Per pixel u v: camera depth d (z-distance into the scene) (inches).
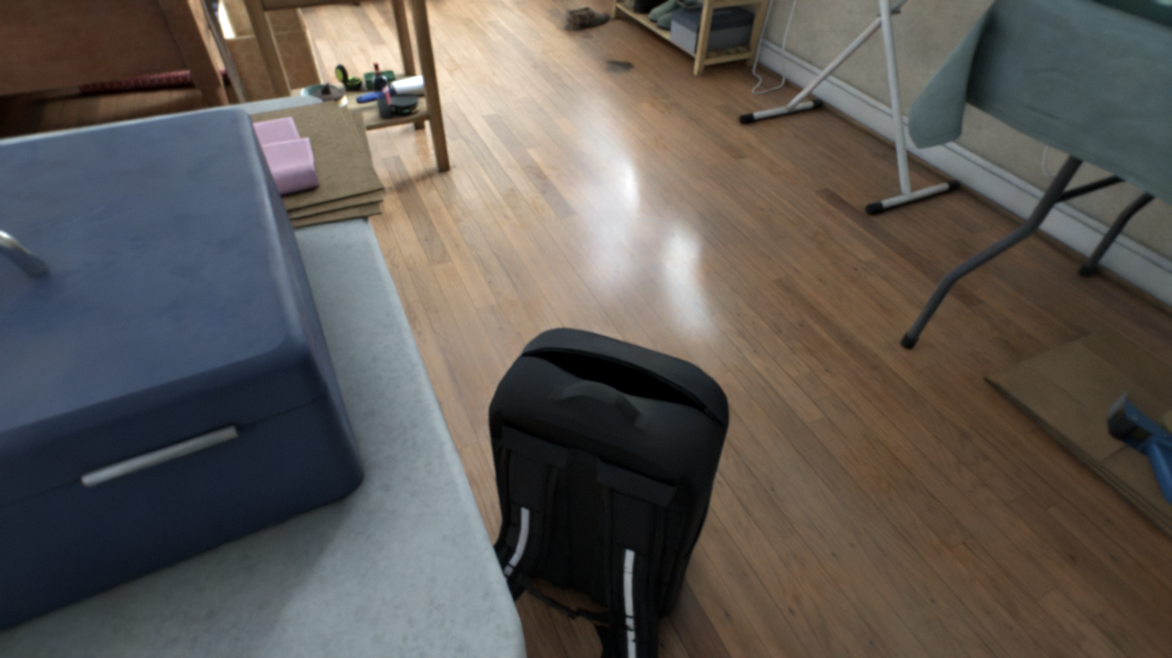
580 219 69.47
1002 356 55.62
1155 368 53.80
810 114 90.89
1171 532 43.11
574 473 29.60
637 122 87.40
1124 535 43.17
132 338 9.09
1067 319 59.51
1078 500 45.09
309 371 9.31
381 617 10.14
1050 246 68.26
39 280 9.97
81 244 10.68
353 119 22.79
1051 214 68.01
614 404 26.38
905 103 81.25
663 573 32.03
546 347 30.12
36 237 10.79
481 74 98.09
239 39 75.37
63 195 11.75
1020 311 60.17
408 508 11.58
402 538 11.14
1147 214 60.47
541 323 57.03
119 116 84.28
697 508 27.91
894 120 71.59
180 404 8.53
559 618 38.04
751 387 52.10
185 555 10.50
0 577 8.97
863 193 75.24
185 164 12.70
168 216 11.35
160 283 10.00
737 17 99.36
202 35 70.57
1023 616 38.92
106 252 10.54
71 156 12.80
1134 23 33.84
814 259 65.31
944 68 41.79
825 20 89.24
